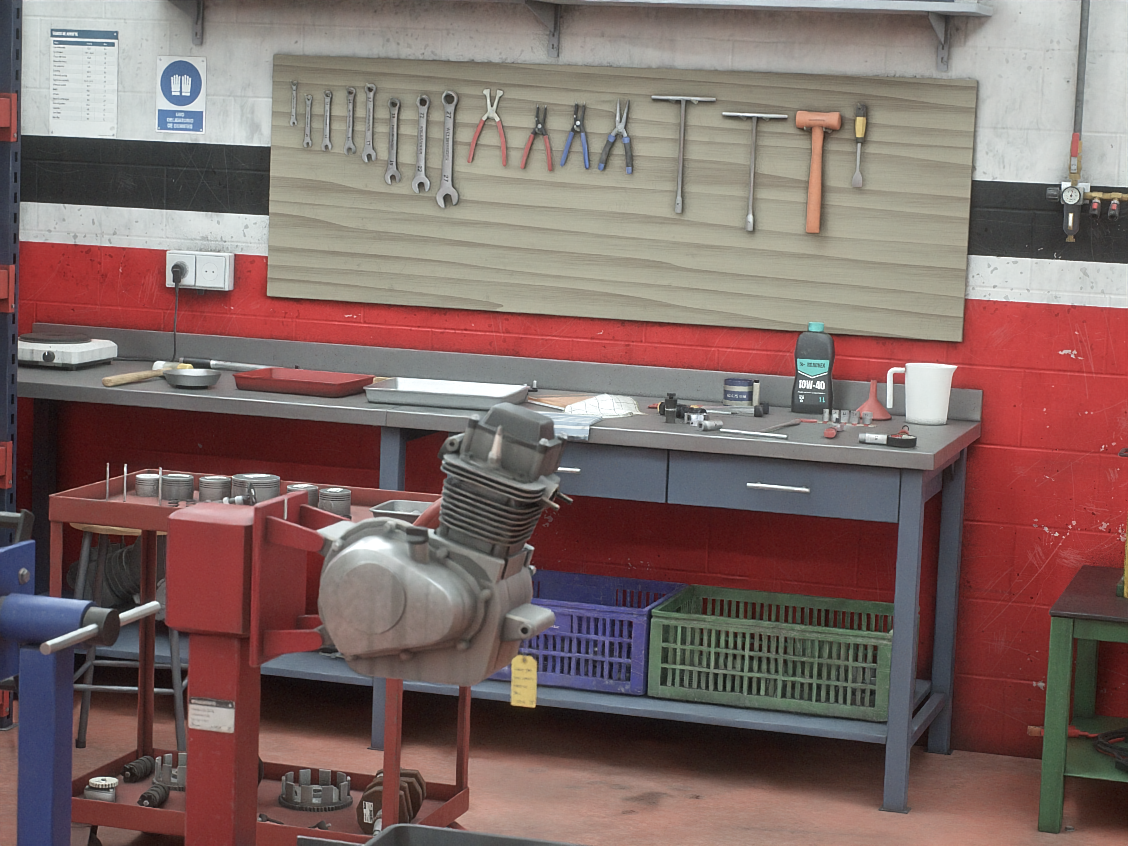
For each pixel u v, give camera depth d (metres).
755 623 6.348
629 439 6.248
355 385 6.714
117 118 7.337
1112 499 6.616
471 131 7.010
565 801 6.161
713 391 6.880
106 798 5.472
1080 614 5.976
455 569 3.557
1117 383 6.582
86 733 6.472
